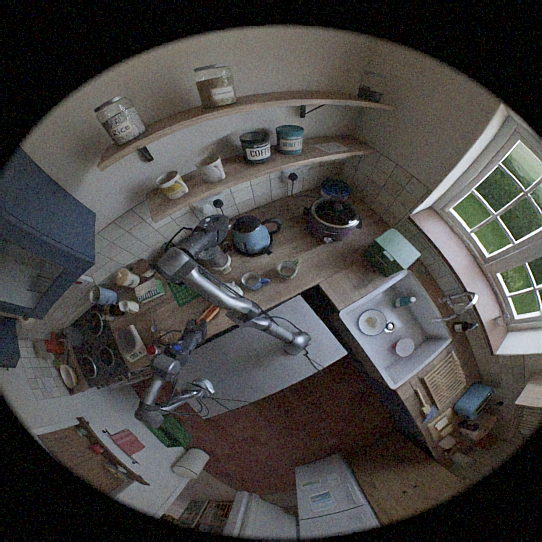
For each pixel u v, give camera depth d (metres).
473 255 0.734
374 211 1.032
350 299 0.875
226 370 0.801
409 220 0.815
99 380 0.717
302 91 0.339
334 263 0.929
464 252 0.739
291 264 0.865
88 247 0.382
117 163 0.350
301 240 0.968
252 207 1.016
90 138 0.186
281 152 0.579
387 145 0.590
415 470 0.479
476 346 0.712
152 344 0.811
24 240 0.137
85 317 0.845
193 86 0.208
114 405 1.030
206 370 0.799
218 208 0.883
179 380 0.777
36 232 0.165
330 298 0.879
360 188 0.988
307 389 1.535
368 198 0.995
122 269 0.811
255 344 0.840
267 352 0.829
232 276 0.915
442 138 0.335
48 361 0.622
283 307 0.891
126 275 0.800
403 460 0.703
